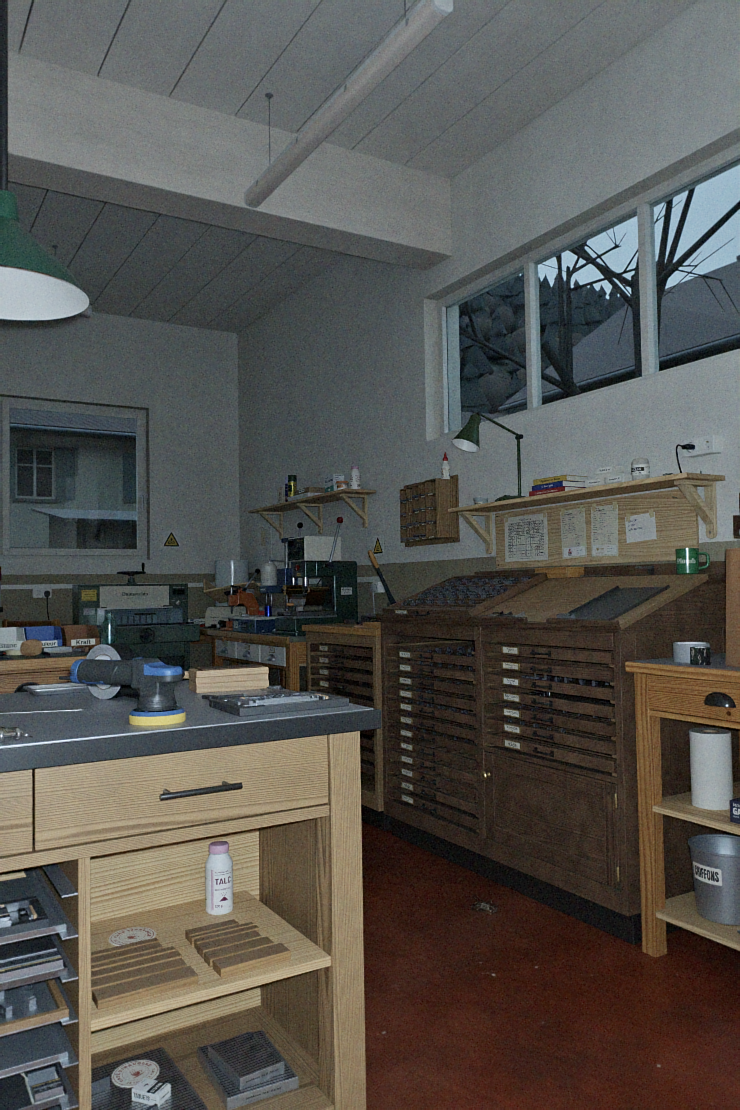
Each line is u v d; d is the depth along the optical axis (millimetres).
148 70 3477
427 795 3547
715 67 3056
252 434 6762
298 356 6038
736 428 2975
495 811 3201
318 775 1651
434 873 3355
